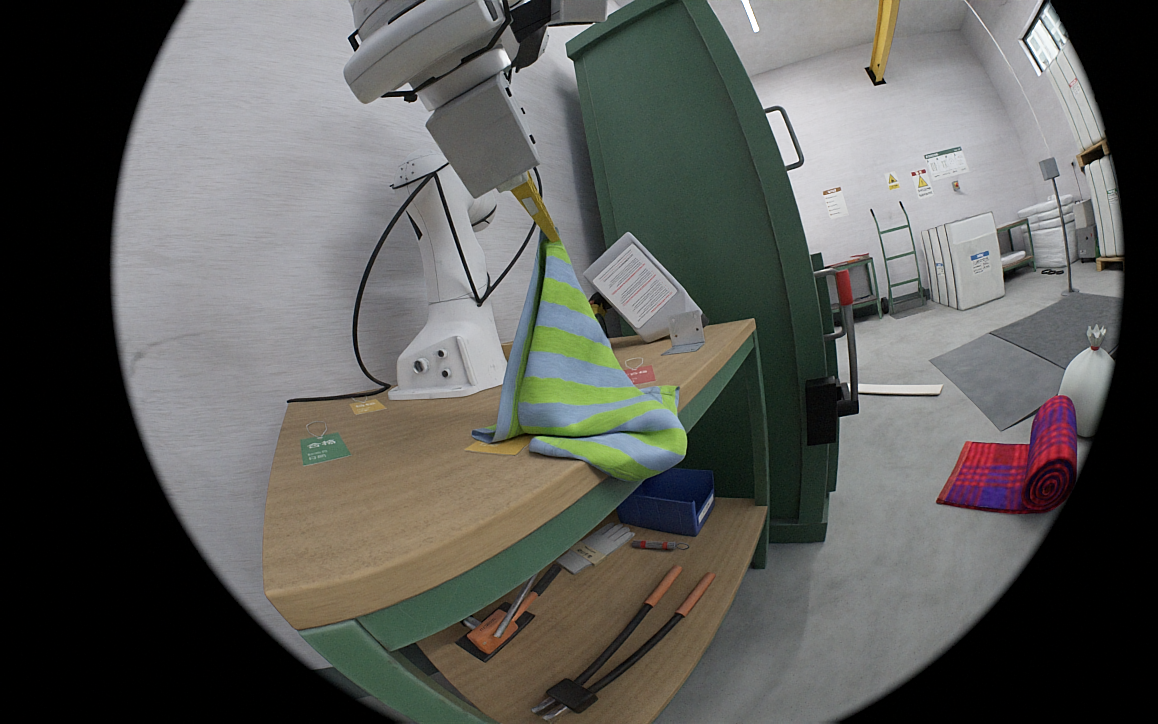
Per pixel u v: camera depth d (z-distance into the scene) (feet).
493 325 1.604
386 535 0.268
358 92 0.264
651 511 2.051
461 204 1.487
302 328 1.219
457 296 1.451
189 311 0.496
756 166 2.490
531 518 0.427
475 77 0.461
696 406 1.109
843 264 10.878
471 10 0.260
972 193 7.722
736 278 2.712
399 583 0.198
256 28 0.669
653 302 2.154
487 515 0.375
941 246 7.368
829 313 2.526
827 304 2.540
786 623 1.068
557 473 0.526
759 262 2.594
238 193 0.872
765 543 1.913
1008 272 6.434
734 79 2.537
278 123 1.099
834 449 2.372
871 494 2.217
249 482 0.536
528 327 0.779
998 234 6.832
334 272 1.481
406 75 0.296
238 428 0.630
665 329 2.130
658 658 0.703
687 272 2.974
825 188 12.375
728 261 2.752
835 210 12.150
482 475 0.522
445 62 0.414
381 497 0.378
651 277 2.176
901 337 6.949
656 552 1.740
